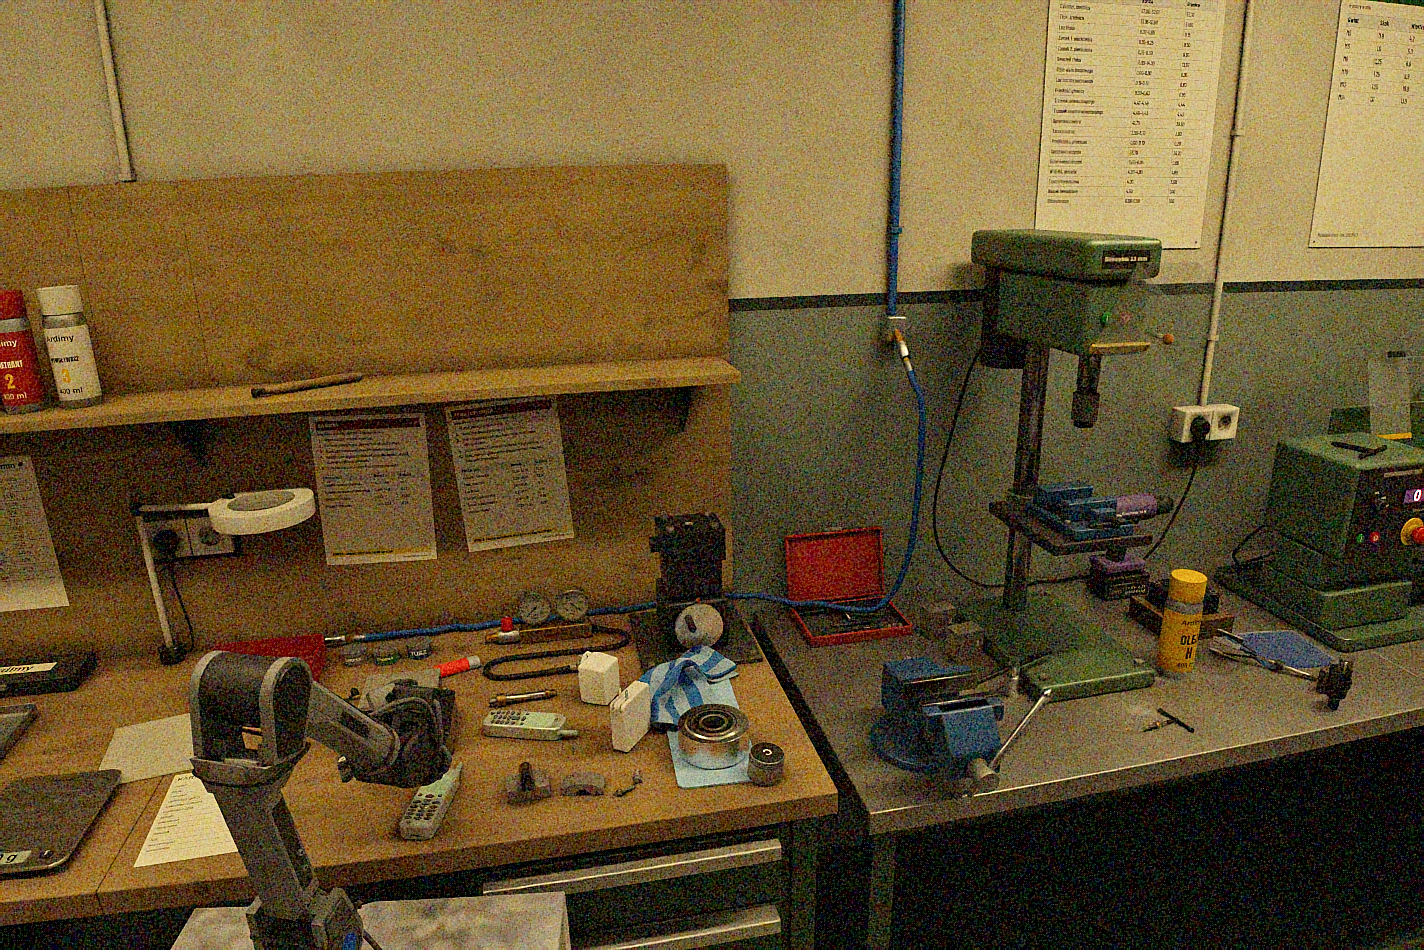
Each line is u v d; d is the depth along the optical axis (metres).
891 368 1.859
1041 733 1.470
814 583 1.928
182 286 1.501
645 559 1.834
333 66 1.480
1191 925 1.879
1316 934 1.830
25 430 1.350
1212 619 1.747
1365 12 1.835
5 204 1.403
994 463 1.978
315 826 1.204
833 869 2.094
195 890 1.103
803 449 1.872
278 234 1.509
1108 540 1.524
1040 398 1.691
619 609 1.822
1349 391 2.131
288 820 0.771
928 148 1.735
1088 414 1.531
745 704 1.490
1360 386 2.134
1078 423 1.548
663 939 1.265
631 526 1.806
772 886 1.315
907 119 1.710
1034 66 1.729
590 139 1.603
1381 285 2.058
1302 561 1.785
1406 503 1.685
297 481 1.641
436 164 1.562
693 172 1.624
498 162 1.583
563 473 1.743
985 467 1.976
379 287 1.570
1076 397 1.536
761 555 1.926
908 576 2.019
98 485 1.567
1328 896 1.932
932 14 1.659
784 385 1.821
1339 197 1.958
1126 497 1.905
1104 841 2.150
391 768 0.934
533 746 1.384
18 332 1.365
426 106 1.530
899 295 1.814
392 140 1.535
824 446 1.880
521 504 1.744
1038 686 1.554
